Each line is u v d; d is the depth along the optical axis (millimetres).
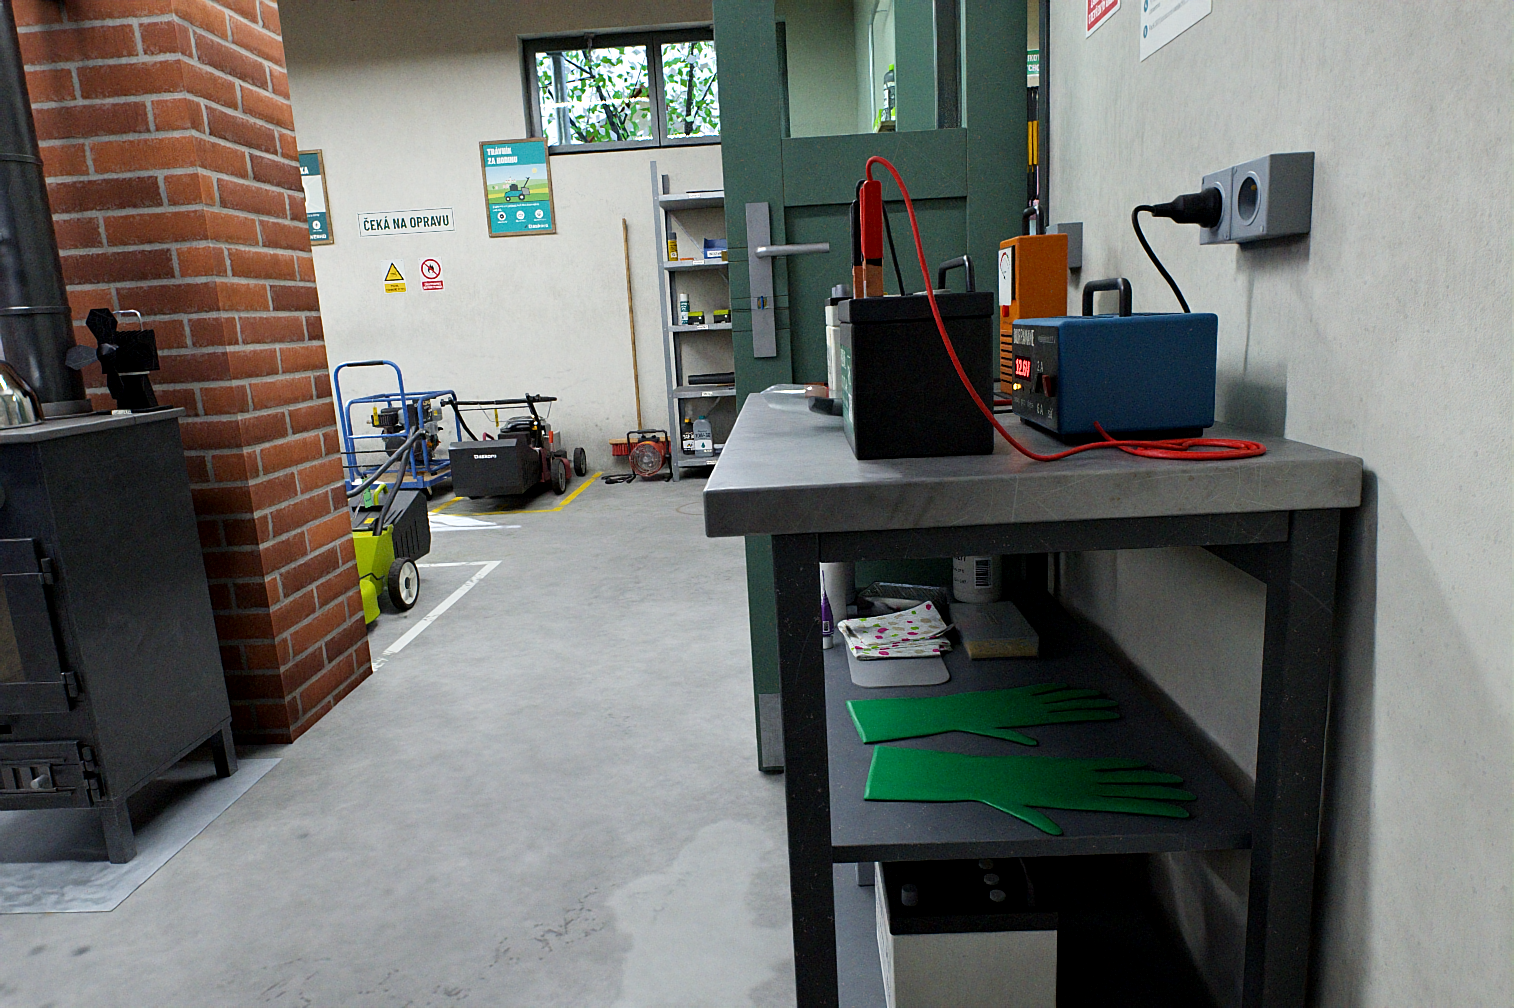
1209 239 957
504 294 5903
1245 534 792
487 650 2827
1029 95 2961
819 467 862
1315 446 825
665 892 1582
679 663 2632
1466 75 641
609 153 5712
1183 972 1219
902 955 998
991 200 1725
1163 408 906
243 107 2167
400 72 5655
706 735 2169
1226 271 1009
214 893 1649
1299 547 788
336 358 6018
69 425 1653
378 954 1463
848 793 998
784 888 1575
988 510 779
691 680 2503
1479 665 657
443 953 1457
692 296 5869
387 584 3288
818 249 1685
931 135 1704
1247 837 887
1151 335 892
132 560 1804
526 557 3943
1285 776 829
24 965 1478
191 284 2035
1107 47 1336
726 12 1667
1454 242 661
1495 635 640
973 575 1585
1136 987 1108
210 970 1445
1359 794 809
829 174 1720
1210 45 1019
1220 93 1002
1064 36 1532
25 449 1592
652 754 2089
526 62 5744
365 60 5647
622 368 5973
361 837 1809
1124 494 773
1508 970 641
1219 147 1010
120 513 1778
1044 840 895
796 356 1799
